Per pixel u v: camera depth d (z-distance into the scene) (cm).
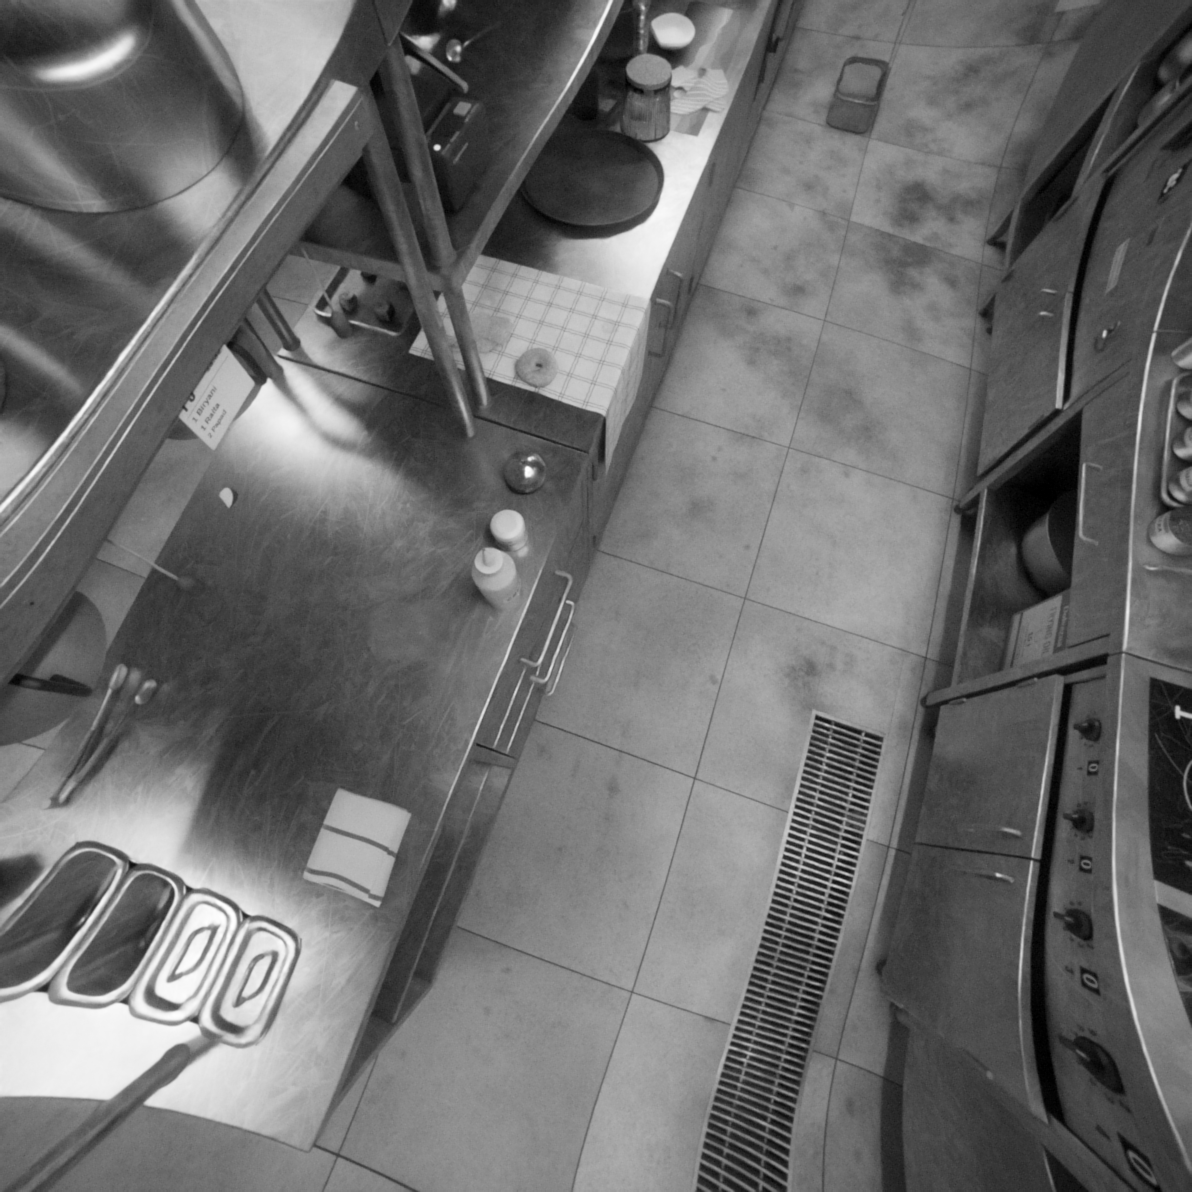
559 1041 161.4
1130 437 125.9
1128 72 205.8
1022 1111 116.7
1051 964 108.2
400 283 130.2
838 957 168.6
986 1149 124.3
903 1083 159.1
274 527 114.4
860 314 237.3
